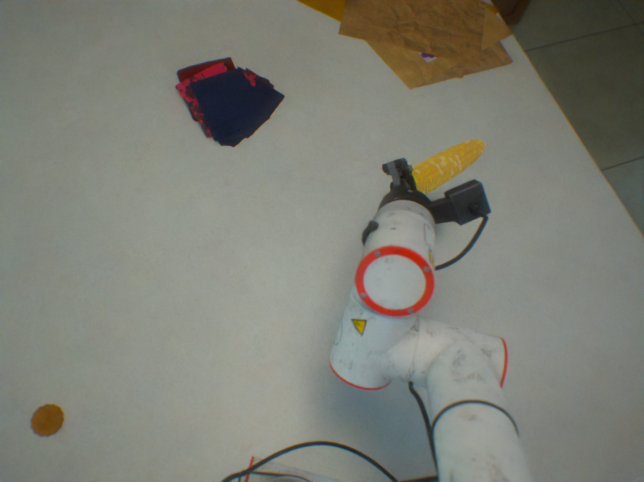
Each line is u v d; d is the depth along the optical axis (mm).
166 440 827
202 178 1017
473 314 966
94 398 839
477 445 444
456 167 819
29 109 1036
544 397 919
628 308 1005
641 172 2038
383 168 711
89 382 848
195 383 865
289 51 1166
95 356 865
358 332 580
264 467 658
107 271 924
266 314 924
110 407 837
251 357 892
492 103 1169
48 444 806
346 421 867
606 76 2220
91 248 937
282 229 992
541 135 1148
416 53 1199
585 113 2126
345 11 1228
